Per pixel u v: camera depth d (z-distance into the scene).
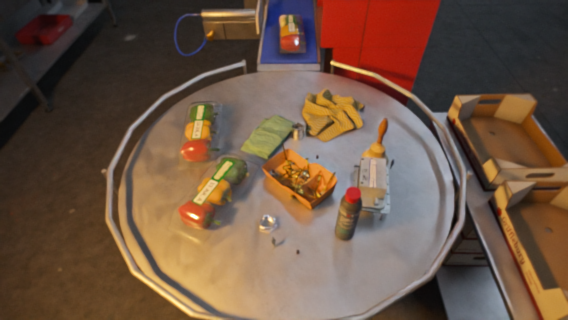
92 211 1.967
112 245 1.814
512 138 1.311
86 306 1.597
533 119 1.302
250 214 0.884
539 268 0.953
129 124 2.490
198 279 0.767
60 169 2.198
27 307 1.599
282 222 0.865
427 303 1.573
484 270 1.439
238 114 1.164
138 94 2.742
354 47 1.438
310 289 0.746
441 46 3.158
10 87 2.430
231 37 1.614
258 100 1.215
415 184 0.940
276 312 0.714
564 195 1.056
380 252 0.803
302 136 1.063
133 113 2.577
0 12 2.171
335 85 1.268
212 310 0.720
